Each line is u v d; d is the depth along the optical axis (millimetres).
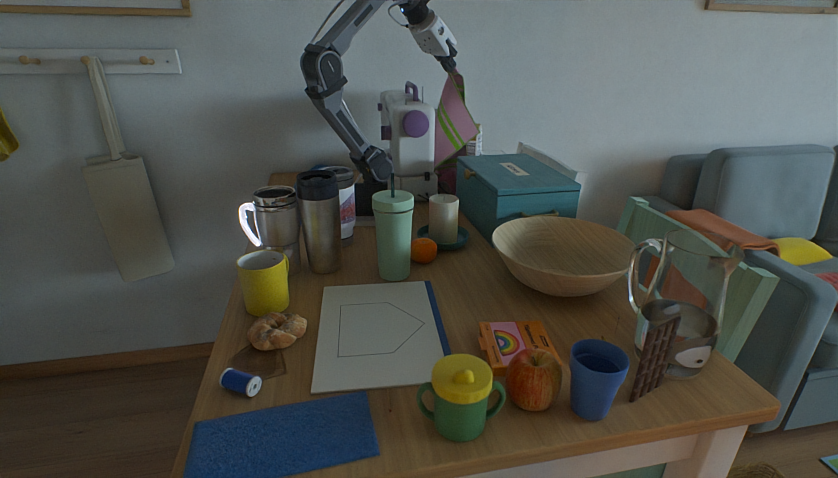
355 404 622
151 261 1571
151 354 1824
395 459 553
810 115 2015
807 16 1810
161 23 1374
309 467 537
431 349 735
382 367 694
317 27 1466
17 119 1401
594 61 1706
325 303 853
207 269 1733
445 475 555
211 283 1760
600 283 811
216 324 1839
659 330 601
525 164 1226
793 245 1713
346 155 1660
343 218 1042
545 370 602
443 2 1513
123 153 1482
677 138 1922
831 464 1447
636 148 1901
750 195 1728
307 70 1015
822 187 1833
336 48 1003
